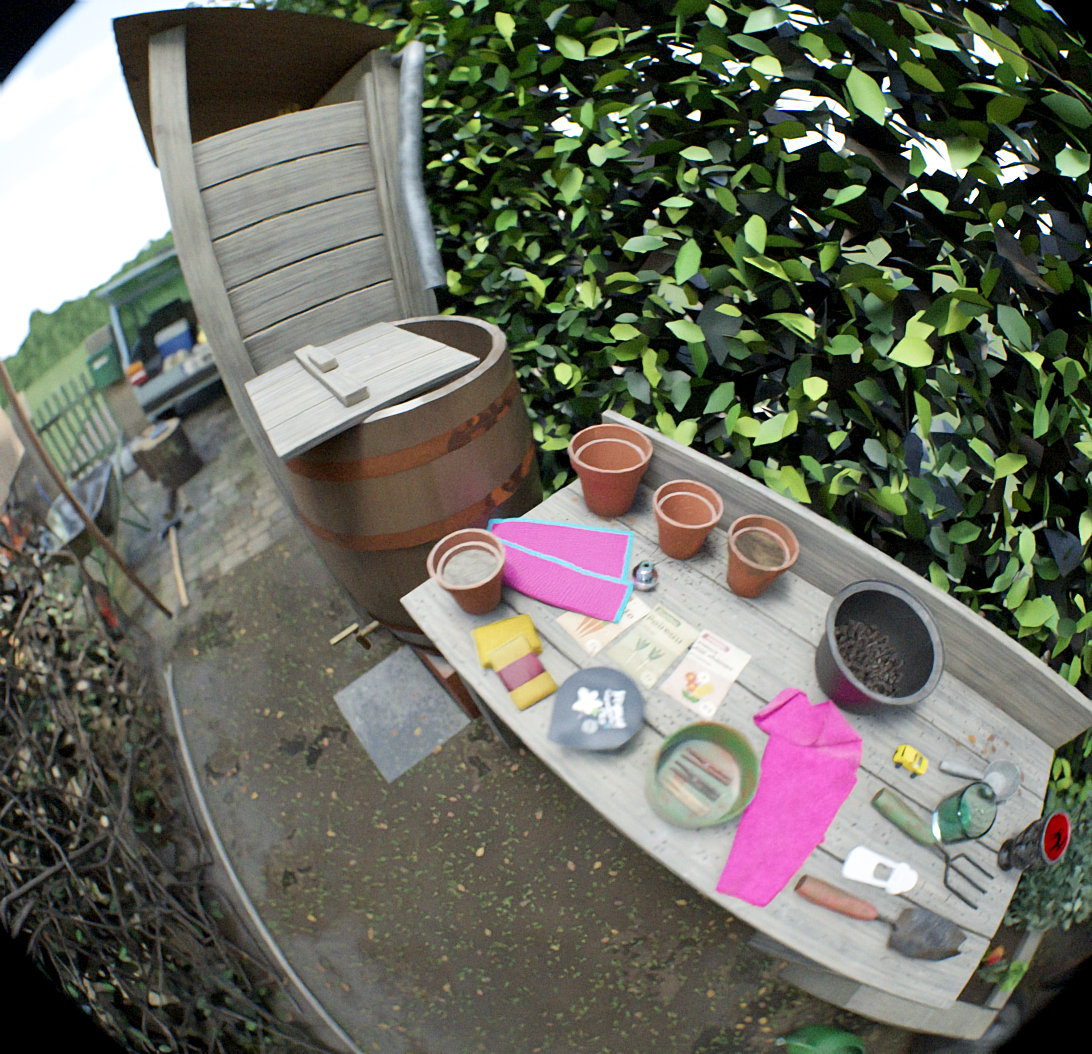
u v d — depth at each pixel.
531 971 0.666
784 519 0.612
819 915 0.271
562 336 1.023
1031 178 0.208
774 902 0.300
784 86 0.307
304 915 0.714
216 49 0.339
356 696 1.312
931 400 0.617
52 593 0.763
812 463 0.617
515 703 0.515
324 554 0.791
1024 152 0.134
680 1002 0.553
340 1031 0.397
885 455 0.514
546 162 0.738
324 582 1.697
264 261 0.713
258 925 0.626
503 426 0.724
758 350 0.682
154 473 2.369
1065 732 0.272
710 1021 0.482
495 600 0.622
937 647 0.418
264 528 1.958
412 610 0.637
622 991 0.605
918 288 0.653
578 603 0.622
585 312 0.896
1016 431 0.318
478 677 0.554
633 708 0.455
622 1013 0.546
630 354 0.783
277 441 0.514
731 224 0.510
